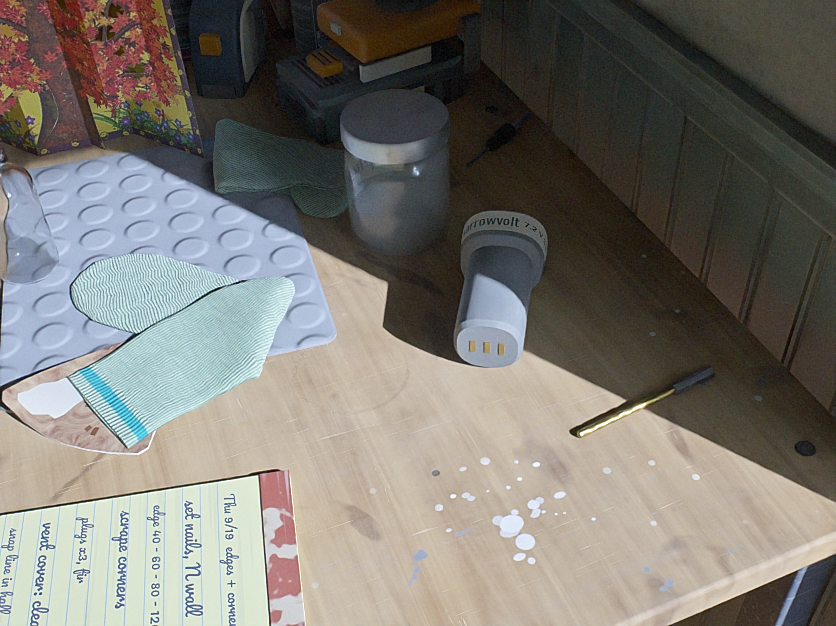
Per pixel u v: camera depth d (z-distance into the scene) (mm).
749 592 565
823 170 496
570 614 431
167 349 554
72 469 500
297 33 804
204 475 495
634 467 492
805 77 511
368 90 712
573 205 663
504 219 566
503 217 567
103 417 519
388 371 548
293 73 723
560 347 559
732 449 499
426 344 564
